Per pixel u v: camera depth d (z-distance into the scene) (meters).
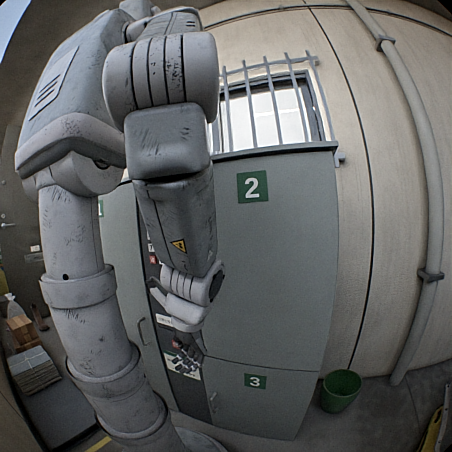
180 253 0.162
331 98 0.631
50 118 0.135
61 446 0.202
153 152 0.112
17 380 0.346
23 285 1.141
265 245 0.378
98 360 0.186
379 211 0.613
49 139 0.135
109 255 0.591
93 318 0.191
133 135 0.107
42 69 0.853
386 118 0.538
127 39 0.173
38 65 0.769
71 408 0.434
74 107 0.133
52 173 0.162
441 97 0.342
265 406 0.410
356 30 0.464
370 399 0.481
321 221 0.331
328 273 0.332
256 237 0.384
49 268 0.175
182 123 0.109
